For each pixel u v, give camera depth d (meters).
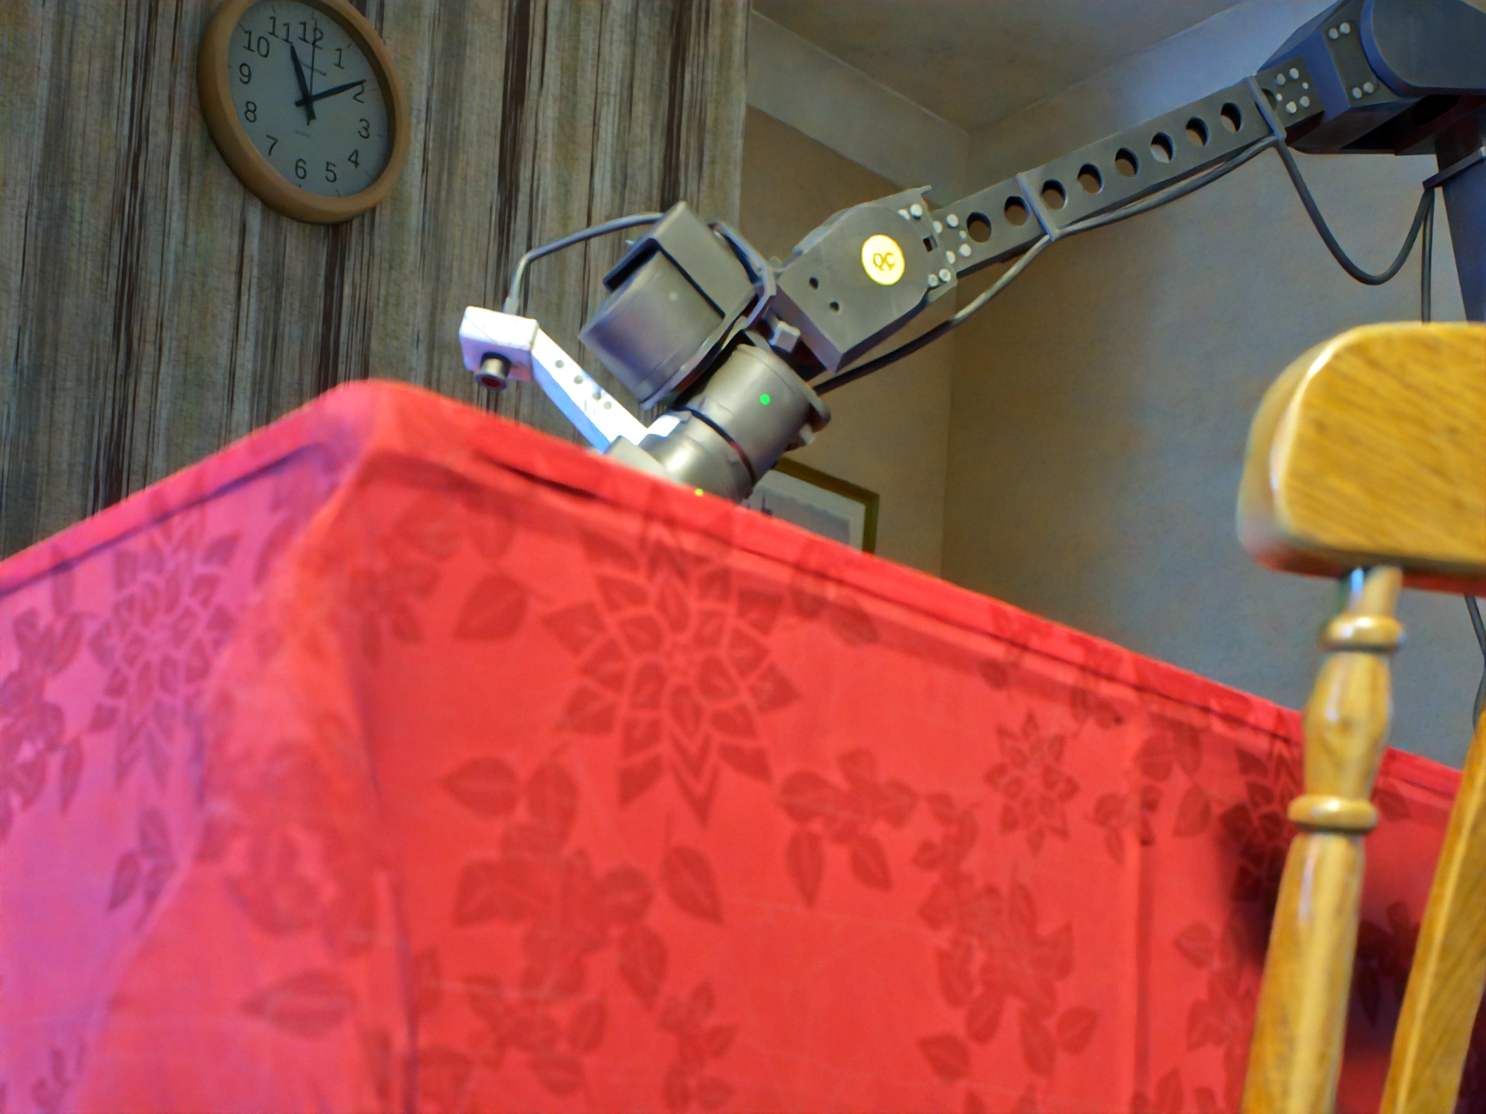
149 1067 0.460
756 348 1.012
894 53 3.569
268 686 0.478
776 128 3.629
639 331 0.994
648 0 2.944
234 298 2.525
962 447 3.870
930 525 3.865
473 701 0.549
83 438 2.400
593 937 0.573
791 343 1.010
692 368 0.999
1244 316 3.423
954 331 3.912
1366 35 1.165
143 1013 0.461
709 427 1.007
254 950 0.466
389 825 0.534
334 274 2.614
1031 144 3.773
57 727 0.647
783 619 0.609
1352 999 0.791
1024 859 0.674
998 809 0.667
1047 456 3.712
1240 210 3.449
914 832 0.641
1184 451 3.488
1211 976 0.735
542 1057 0.569
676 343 0.996
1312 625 3.272
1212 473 3.442
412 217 2.689
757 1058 0.606
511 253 2.788
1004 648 0.671
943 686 0.652
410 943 0.543
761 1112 0.608
